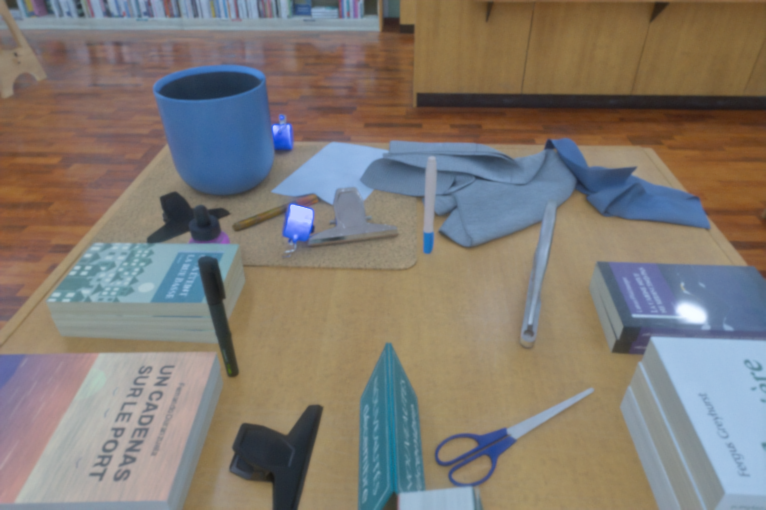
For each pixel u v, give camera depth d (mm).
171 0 4818
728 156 2741
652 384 450
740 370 424
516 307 624
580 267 685
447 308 624
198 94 846
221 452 473
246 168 789
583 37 3016
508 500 435
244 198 827
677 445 405
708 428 381
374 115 3226
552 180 846
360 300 637
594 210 797
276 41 4596
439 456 468
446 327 598
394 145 917
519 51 3078
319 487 446
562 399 517
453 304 629
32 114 3281
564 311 618
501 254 709
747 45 2998
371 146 983
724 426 383
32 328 602
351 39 4629
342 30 4878
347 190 731
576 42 3034
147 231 754
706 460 366
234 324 605
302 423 485
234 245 637
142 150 2853
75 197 2453
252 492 443
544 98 3261
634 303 565
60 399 466
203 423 479
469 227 742
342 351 570
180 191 846
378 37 4675
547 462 463
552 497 437
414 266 689
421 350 570
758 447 369
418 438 472
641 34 2992
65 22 4959
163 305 556
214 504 434
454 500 184
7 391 474
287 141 938
